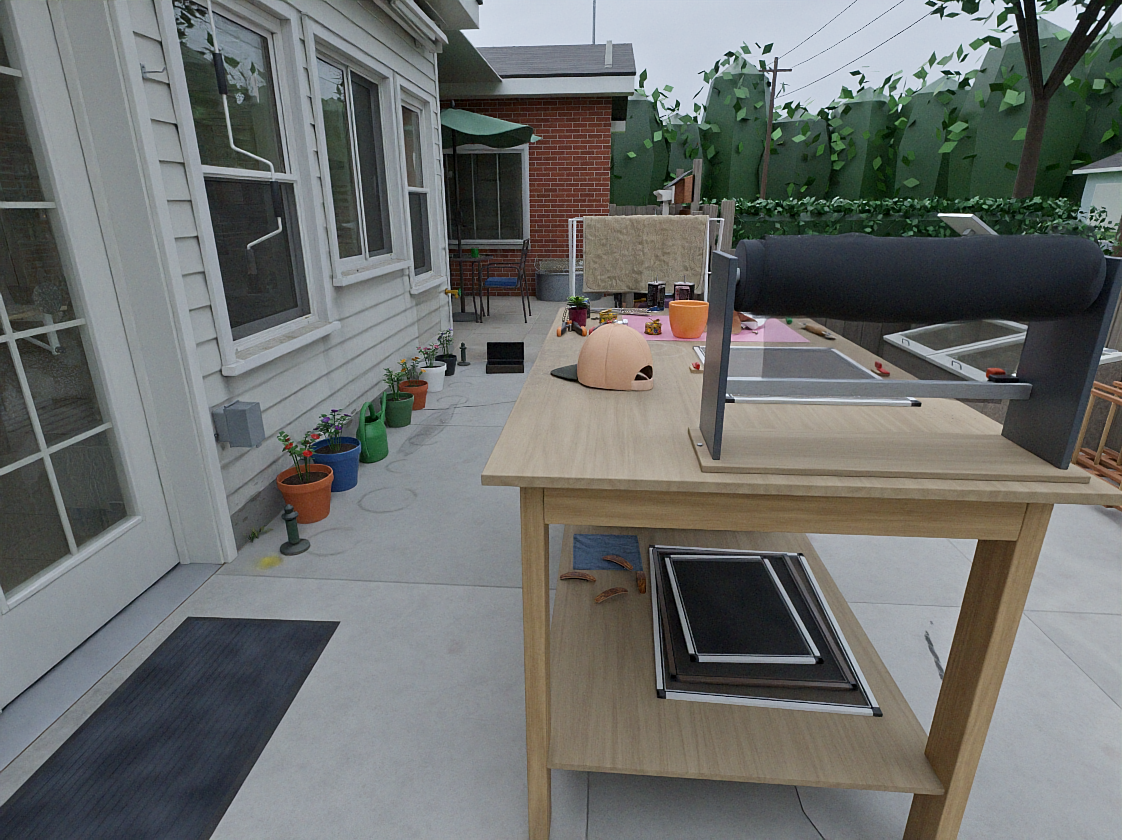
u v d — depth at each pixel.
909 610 1.958
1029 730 1.509
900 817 1.296
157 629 1.887
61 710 1.581
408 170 4.756
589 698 1.307
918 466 0.894
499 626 1.893
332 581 2.125
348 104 3.331
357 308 3.389
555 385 1.353
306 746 1.474
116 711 1.574
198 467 2.100
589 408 1.197
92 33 1.679
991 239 0.810
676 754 1.172
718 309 0.896
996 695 1.014
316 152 2.892
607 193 8.391
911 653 1.770
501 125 5.984
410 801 1.336
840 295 0.821
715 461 0.915
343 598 2.032
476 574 2.162
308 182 2.786
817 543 2.350
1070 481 0.864
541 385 1.354
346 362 3.280
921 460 0.915
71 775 1.395
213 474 2.125
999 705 1.585
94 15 1.664
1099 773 1.394
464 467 3.054
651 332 1.874
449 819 1.296
